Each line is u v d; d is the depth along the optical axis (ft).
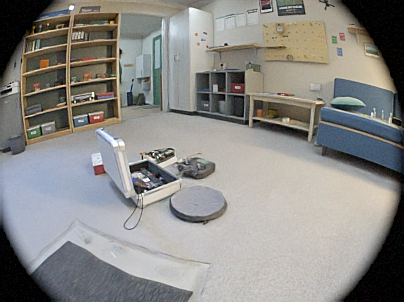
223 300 1.303
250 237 2.121
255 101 8.275
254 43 7.337
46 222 2.063
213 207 2.635
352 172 3.507
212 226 2.365
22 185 2.934
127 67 16.949
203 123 8.563
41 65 5.837
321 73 5.946
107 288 1.303
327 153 4.809
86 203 2.716
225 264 1.746
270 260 1.723
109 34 8.144
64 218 2.256
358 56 4.301
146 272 1.618
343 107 4.079
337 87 5.242
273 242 1.986
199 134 6.745
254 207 2.718
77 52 7.369
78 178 3.531
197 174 3.551
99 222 2.317
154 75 16.258
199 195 2.982
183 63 9.876
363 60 4.180
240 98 8.153
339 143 4.020
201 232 2.259
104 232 2.128
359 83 4.457
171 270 1.672
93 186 3.263
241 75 8.847
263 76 8.253
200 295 1.370
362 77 4.488
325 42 5.181
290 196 2.913
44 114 7.168
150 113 11.980
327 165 4.002
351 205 2.361
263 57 7.911
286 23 6.196
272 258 1.746
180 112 11.437
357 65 4.493
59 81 6.780
